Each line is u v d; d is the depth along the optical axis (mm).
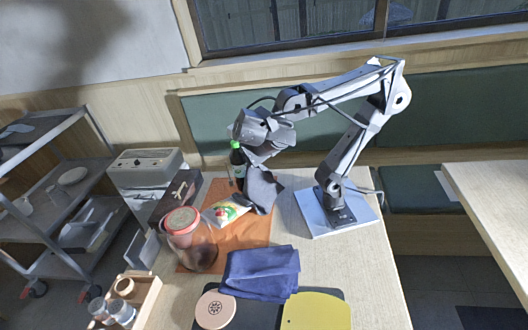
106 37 1283
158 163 1426
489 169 861
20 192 2202
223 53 1358
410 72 1151
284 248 728
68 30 1284
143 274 707
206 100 1341
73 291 1581
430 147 1418
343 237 748
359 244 722
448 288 1272
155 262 779
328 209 803
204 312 633
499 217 718
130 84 1420
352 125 687
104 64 1375
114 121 1603
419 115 1245
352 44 1215
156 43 1272
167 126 1577
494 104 1167
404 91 602
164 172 1391
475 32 1090
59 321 1444
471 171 867
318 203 847
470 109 1195
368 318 575
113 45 1304
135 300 686
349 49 1163
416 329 1160
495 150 1379
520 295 577
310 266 695
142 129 1615
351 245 724
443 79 1128
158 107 1500
